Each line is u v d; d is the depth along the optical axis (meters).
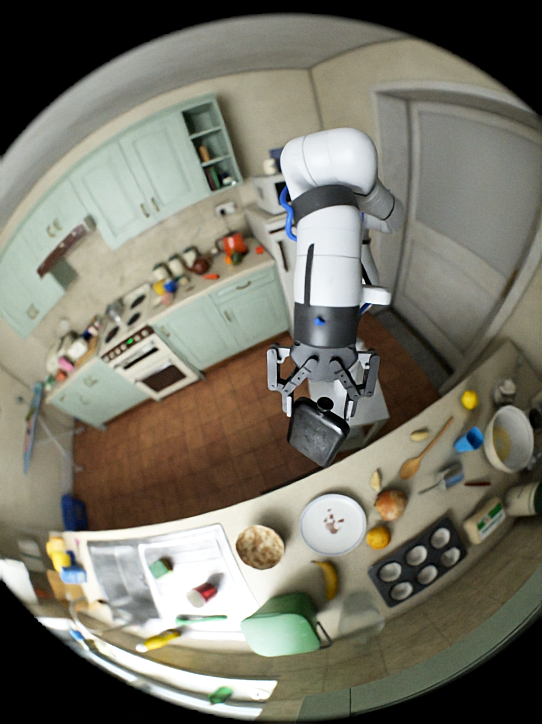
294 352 0.252
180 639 0.266
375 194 0.216
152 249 1.375
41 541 0.603
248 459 1.557
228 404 1.851
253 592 0.423
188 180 0.914
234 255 1.331
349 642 0.236
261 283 1.490
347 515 0.526
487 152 0.352
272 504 0.590
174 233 1.366
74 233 0.675
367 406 0.849
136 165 0.663
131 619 0.269
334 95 0.618
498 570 0.191
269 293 1.595
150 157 0.669
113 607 0.301
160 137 0.588
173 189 0.914
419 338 1.833
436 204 0.951
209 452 1.637
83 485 1.580
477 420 0.574
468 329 1.251
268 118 0.853
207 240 1.543
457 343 1.424
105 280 1.333
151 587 0.417
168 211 1.014
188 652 0.206
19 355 1.114
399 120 0.581
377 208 0.262
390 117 0.568
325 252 0.177
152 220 1.007
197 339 1.640
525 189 0.309
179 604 0.386
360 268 0.195
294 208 0.175
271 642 0.215
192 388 2.023
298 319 0.222
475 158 0.452
